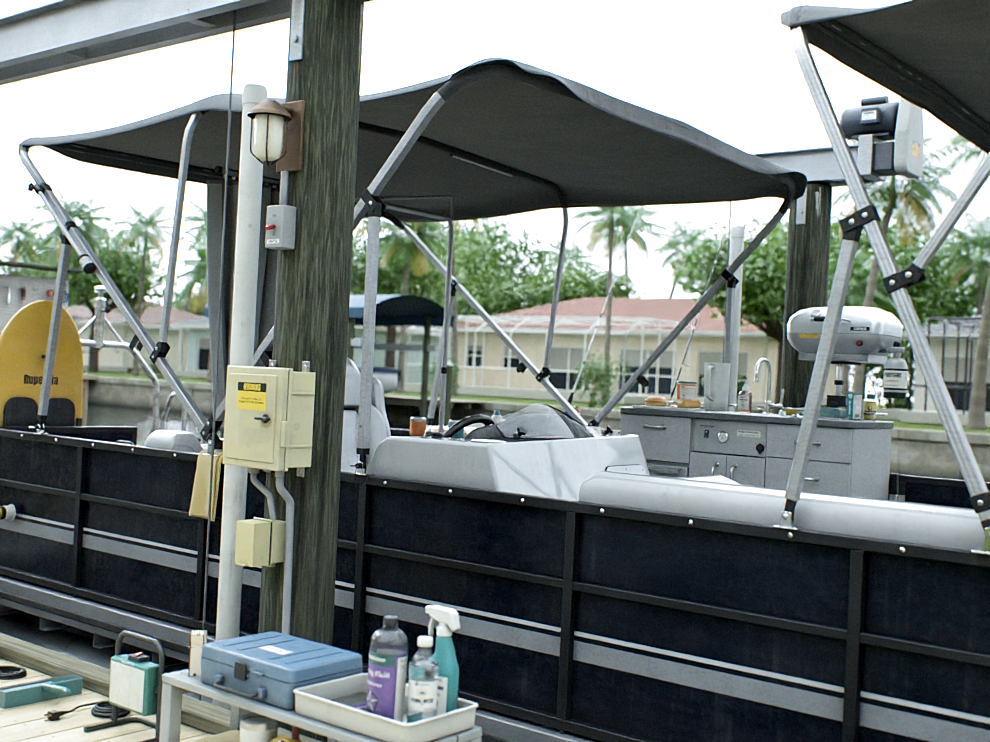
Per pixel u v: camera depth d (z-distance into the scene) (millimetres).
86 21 4084
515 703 3451
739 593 3012
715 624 3052
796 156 6073
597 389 37180
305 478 3278
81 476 4886
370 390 3853
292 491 3280
